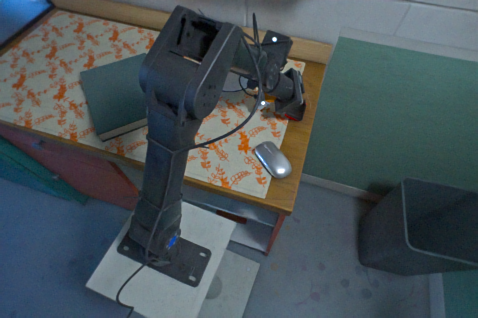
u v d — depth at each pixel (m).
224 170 0.670
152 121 0.335
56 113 0.765
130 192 1.094
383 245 1.137
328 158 1.358
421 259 1.022
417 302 1.300
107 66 0.819
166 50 0.341
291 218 1.520
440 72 0.802
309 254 1.416
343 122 1.109
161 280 0.513
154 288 0.505
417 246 1.345
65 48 0.920
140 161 0.683
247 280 1.336
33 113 0.764
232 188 0.644
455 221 1.135
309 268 1.379
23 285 1.330
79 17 1.018
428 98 0.889
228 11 0.855
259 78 0.327
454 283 1.186
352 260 1.401
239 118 0.759
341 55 0.858
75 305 1.284
